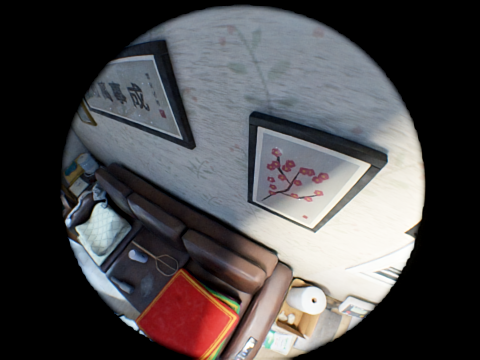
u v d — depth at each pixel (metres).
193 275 0.963
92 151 1.998
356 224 0.429
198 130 0.476
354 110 0.234
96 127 1.031
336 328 1.092
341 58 0.191
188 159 0.651
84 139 1.725
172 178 0.940
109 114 0.672
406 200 0.288
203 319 0.726
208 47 0.270
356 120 0.243
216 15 0.216
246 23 0.212
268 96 0.293
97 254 1.060
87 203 1.294
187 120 0.459
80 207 1.257
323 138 0.273
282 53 0.225
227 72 0.294
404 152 0.231
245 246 0.921
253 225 0.841
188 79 0.350
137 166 1.173
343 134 0.273
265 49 0.232
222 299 0.838
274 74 0.257
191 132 0.496
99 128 1.005
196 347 0.638
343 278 0.787
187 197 1.078
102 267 1.101
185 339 0.661
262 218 0.717
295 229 0.637
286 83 0.259
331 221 0.479
